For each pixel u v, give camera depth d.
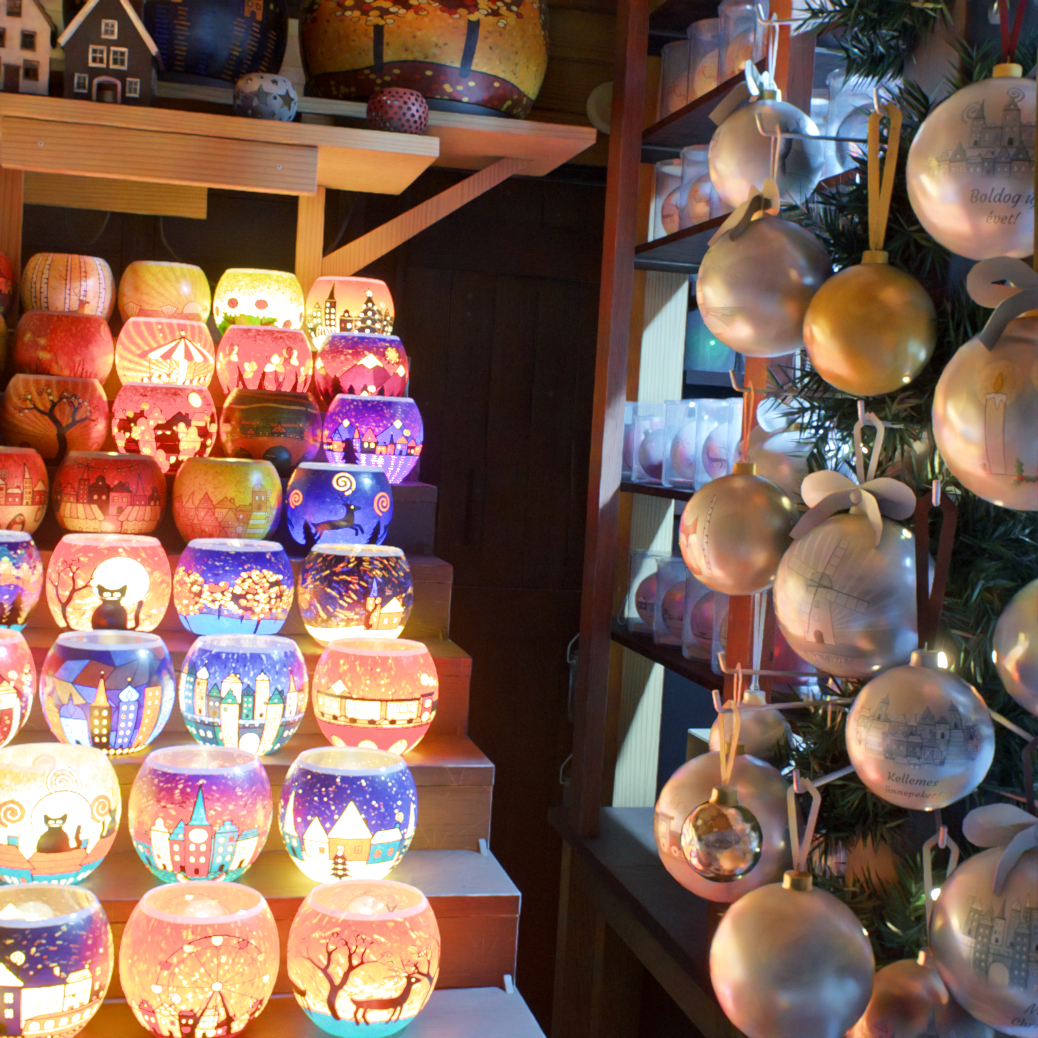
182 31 1.718
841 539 0.866
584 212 3.328
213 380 1.796
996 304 0.763
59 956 0.991
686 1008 1.647
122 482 1.439
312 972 1.042
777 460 1.061
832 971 0.781
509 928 1.173
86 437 1.557
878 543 0.853
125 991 1.034
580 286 3.338
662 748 2.275
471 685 3.347
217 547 1.360
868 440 0.999
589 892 2.033
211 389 1.796
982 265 0.760
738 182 1.019
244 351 1.696
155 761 1.142
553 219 3.313
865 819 0.989
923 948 0.850
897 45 1.045
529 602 3.340
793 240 0.936
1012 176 0.777
